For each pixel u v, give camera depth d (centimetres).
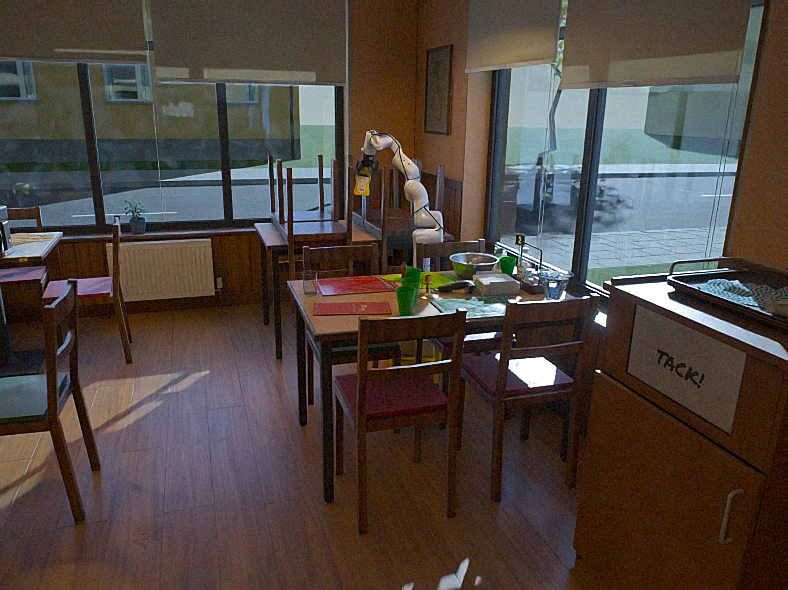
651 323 173.9
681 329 163.1
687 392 162.7
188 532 228.0
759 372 140.3
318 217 416.8
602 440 195.9
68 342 230.9
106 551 217.2
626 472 185.6
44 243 356.2
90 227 454.8
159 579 204.9
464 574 210.1
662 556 173.0
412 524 235.1
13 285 379.8
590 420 201.4
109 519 234.1
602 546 200.0
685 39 217.8
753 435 143.1
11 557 212.9
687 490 161.9
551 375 258.3
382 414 224.9
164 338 417.2
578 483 262.9
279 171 381.5
